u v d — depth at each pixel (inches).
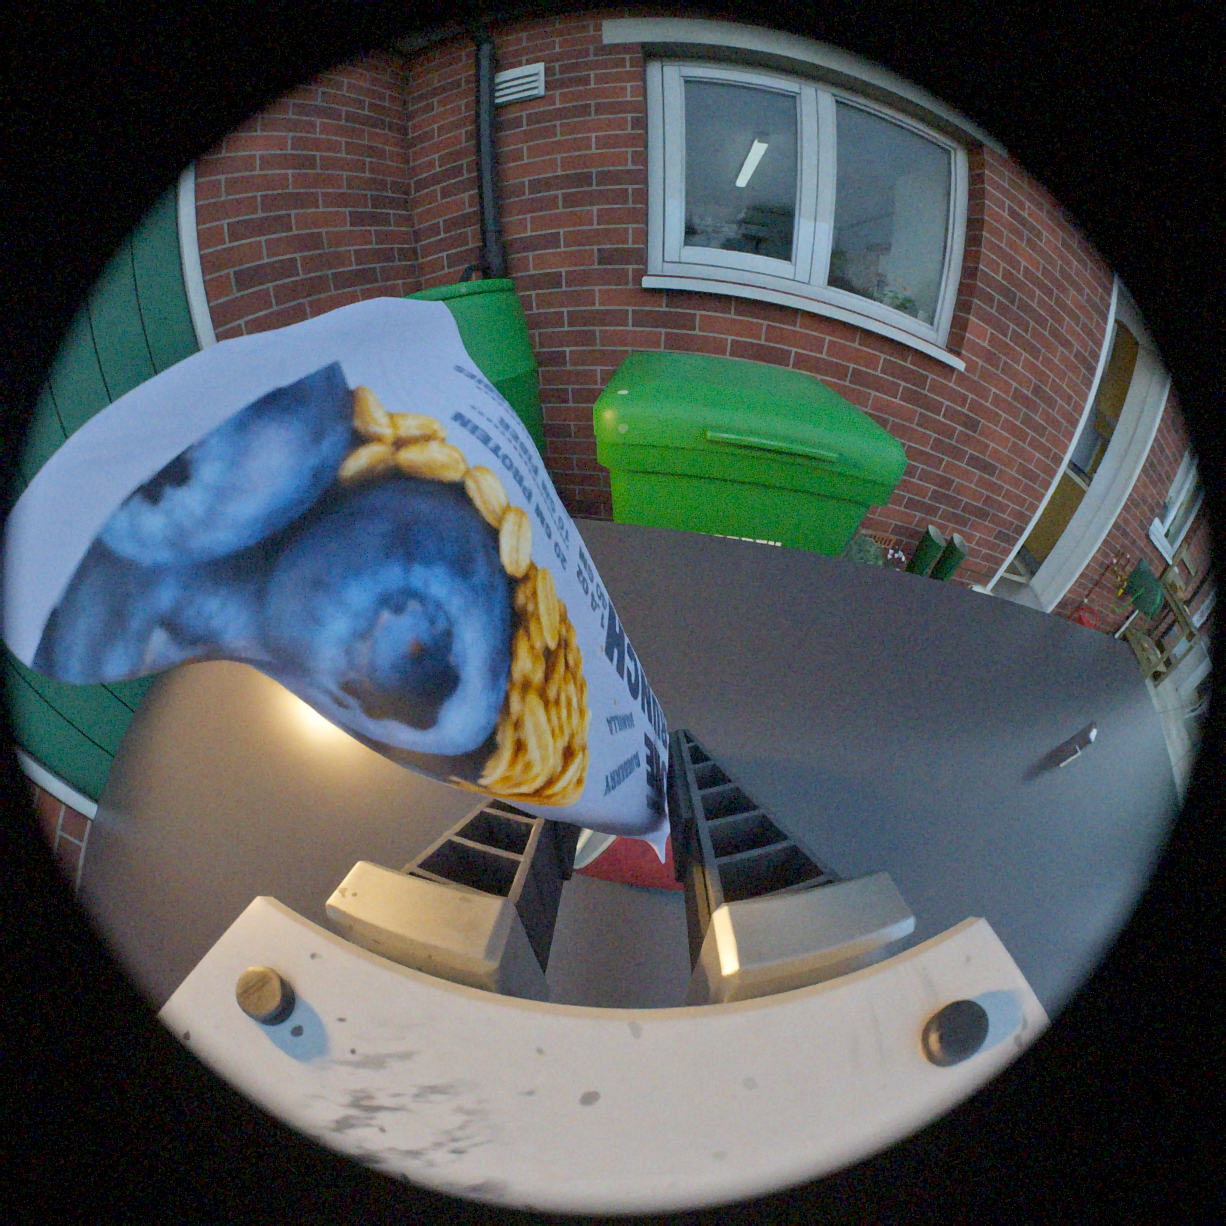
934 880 5.26
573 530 2.20
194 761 7.01
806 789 7.83
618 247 30.16
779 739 8.87
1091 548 31.56
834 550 21.32
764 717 9.36
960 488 40.45
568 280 34.39
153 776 5.83
